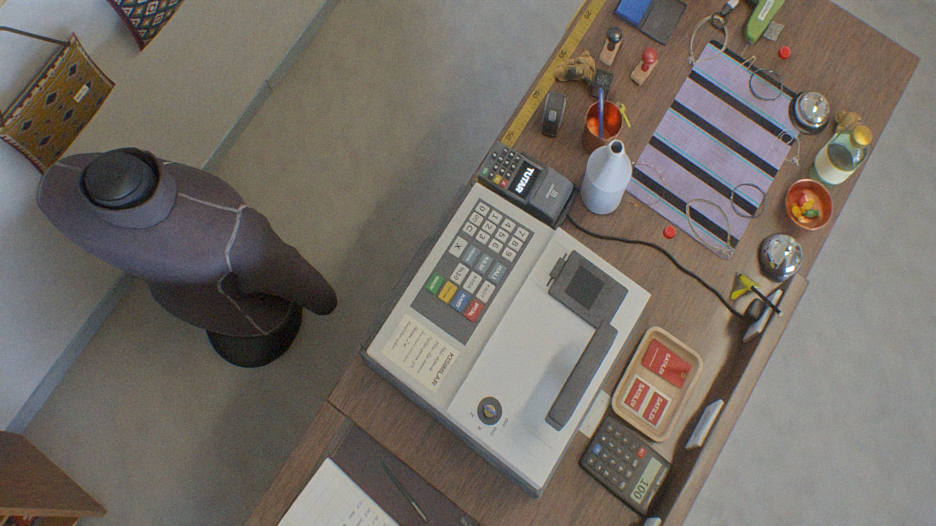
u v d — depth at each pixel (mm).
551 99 1612
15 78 1701
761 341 1442
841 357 2460
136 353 2461
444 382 1381
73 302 2310
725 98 1682
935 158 2621
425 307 1436
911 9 2756
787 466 2380
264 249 1696
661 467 1482
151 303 2500
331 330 2479
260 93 2612
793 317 2491
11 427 2340
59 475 2317
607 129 1660
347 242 2549
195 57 2220
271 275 1770
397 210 2576
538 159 1652
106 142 2072
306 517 1465
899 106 2667
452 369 1387
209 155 2546
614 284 1381
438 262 1462
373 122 2651
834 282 2518
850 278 2522
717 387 1537
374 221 2566
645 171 1642
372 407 1527
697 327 1565
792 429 2407
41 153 1781
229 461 2382
